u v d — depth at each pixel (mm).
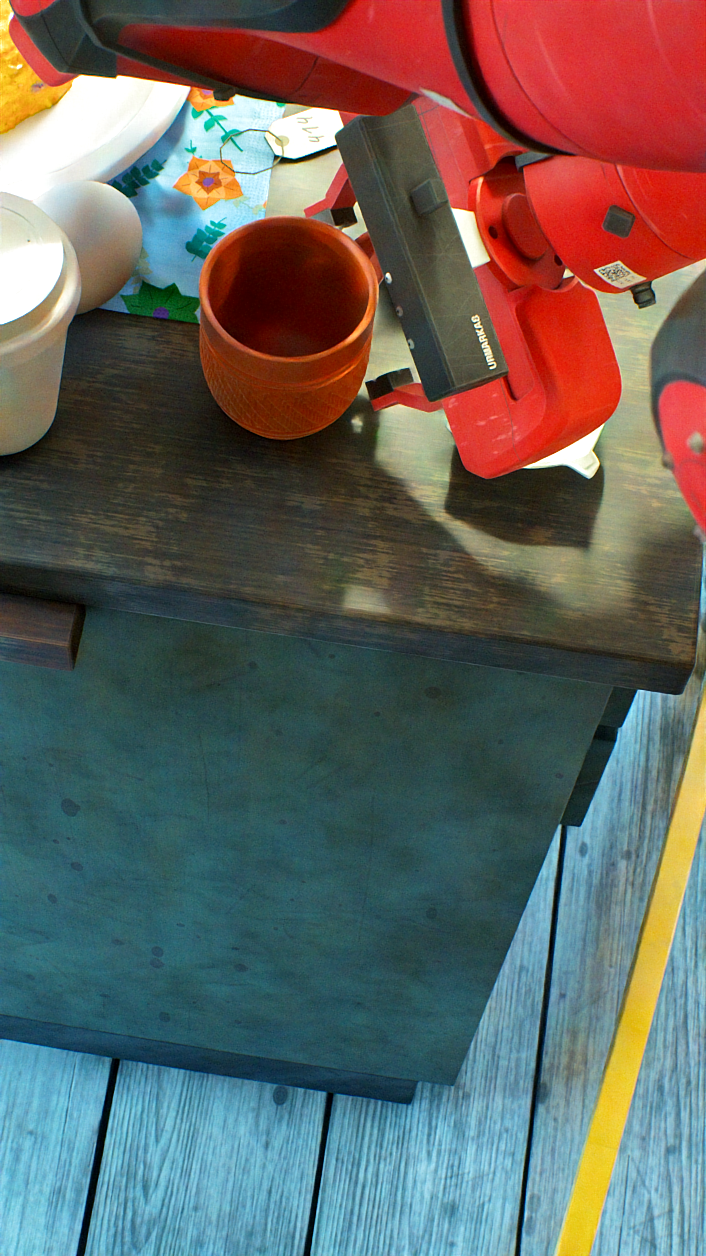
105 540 1018
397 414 1060
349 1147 1792
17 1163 1769
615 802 1951
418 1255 1752
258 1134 1793
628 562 1029
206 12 656
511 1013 1854
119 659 1114
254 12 631
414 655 1062
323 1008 1598
